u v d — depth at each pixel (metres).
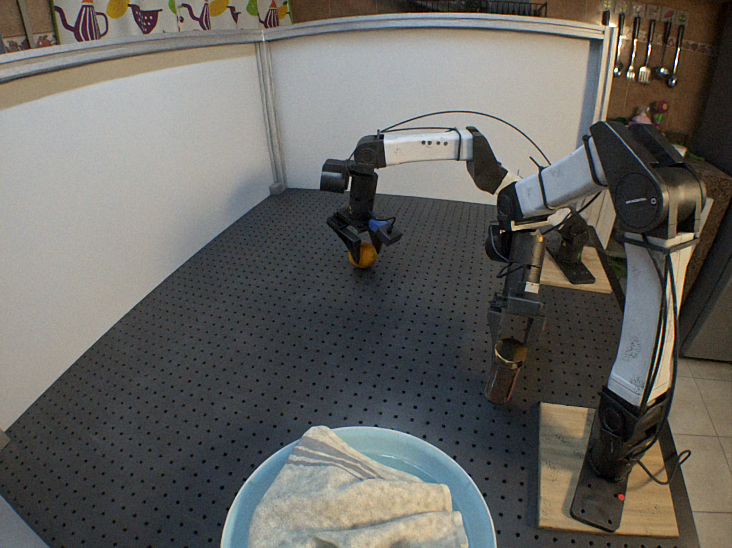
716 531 0.736
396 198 1.250
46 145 0.512
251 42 1.041
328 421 0.536
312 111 1.188
